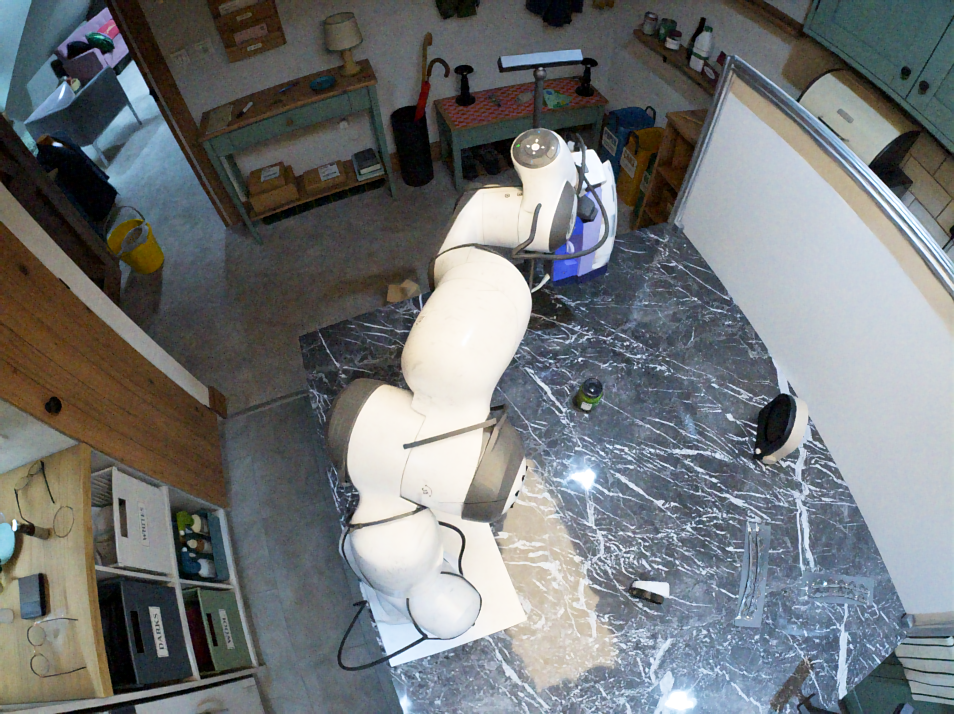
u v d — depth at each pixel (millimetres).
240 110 1833
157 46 1481
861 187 759
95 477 1065
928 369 717
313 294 2267
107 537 1108
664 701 821
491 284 466
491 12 2013
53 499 854
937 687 729
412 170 2518
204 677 1165
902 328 765
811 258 978
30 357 802
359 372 1240
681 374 1219
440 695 850
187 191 2765
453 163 2435
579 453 1122
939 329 669
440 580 636
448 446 426
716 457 1102
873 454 923
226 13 1509
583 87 2312
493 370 438
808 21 944
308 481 1806
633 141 2210
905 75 737
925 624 760
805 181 908
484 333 431
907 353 766
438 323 427
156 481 1267
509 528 1037
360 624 1533
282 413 1954
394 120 2334
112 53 3891
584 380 1217
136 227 2230
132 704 797
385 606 884
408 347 431
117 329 1248
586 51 2384
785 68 1378
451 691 855
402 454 427
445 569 659
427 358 415
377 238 2438
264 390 2010
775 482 1059
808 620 876
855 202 790
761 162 1022
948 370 666
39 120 2470
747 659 849
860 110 975
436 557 482
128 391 1232
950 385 667
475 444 428
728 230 1253
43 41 2992
